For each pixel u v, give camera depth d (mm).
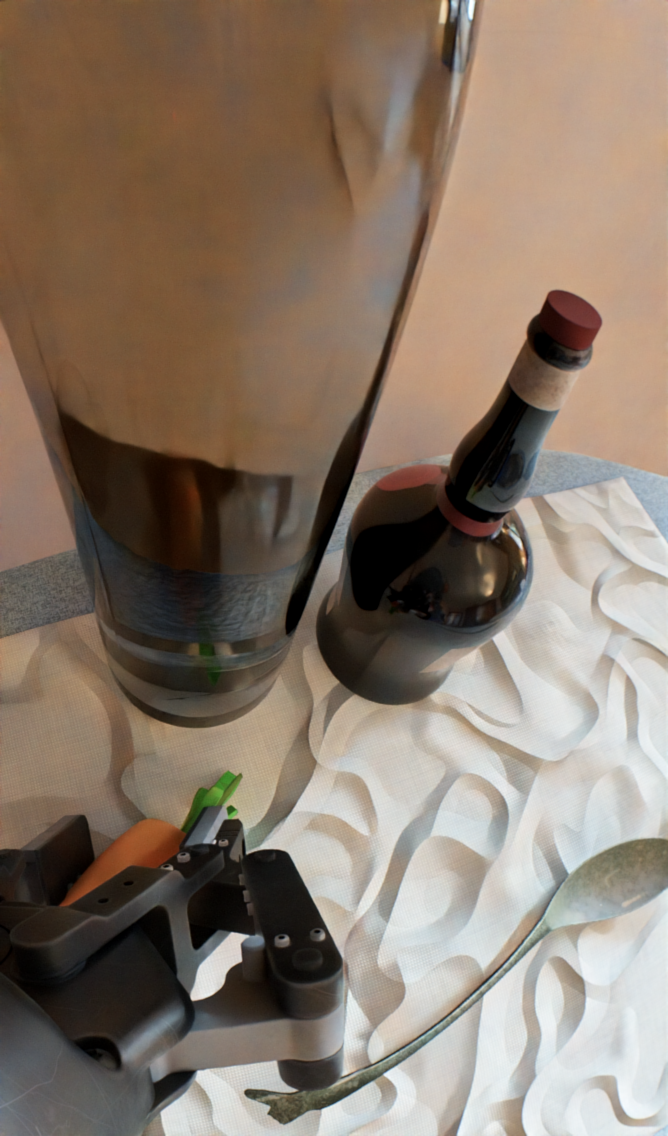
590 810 182
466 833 193
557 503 224
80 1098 67
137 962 102
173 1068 89
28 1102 61
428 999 177
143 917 131
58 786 232
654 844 158
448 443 411
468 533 134
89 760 233
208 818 174
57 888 185
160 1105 82
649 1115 132
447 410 371
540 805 189
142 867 133
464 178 190
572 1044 155
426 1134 160
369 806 205
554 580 214
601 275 238
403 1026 176
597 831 179
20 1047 66
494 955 176
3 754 241
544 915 170
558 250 225
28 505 399
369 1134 165
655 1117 131
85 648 248
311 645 229
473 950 179
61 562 265
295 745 218
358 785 208
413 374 333
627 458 459
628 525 212
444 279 256
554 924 169
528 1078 156
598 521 216
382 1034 177
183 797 221
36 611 260
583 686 198
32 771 236
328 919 195
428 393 352
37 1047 68
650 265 220
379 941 189
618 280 239
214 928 141
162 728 231
